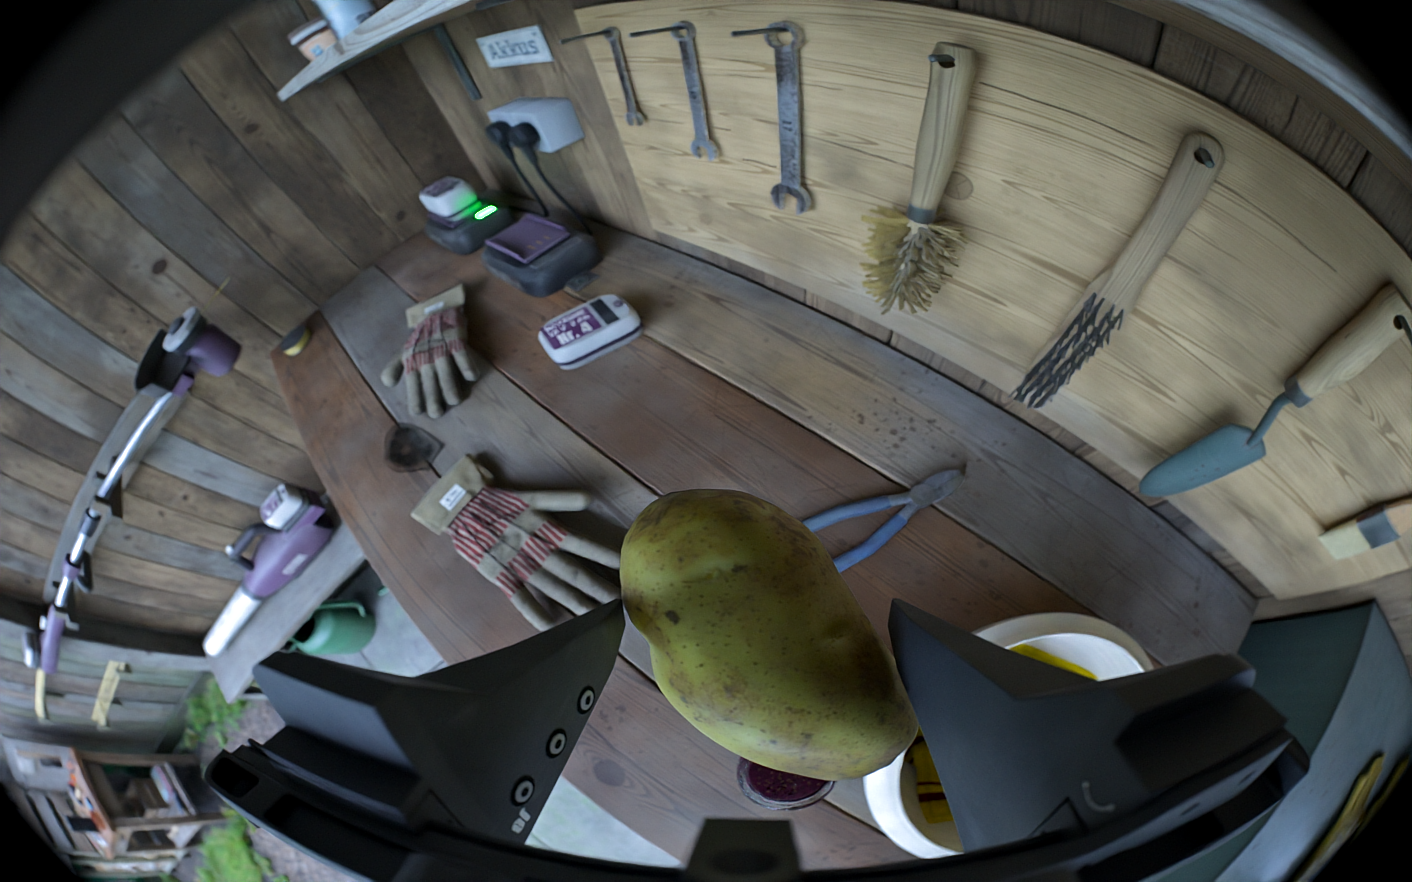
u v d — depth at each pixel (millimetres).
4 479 250
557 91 438
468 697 58
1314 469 160
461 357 556
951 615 369
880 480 440
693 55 270
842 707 86
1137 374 269
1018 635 255
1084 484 399
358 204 684
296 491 861
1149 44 83
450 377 550
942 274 312
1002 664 66
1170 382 247
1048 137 179
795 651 94
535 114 435
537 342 589
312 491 922
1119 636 238
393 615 1294
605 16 264
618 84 354
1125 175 163
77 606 471
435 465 524
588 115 458
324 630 1086
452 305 628
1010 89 166
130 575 631
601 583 411
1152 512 367
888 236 280
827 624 102
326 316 734
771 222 433
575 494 443
